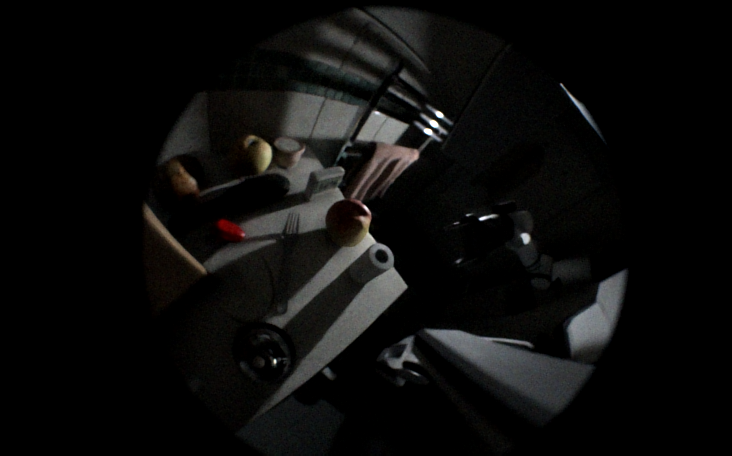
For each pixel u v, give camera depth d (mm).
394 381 670
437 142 840
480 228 329
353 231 238
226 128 171
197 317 108
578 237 846
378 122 445
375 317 258
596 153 481
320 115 304
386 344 923
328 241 275
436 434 815
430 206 1787
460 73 345
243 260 177
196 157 159
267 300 177
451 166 1444
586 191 677
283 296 191
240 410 84
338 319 223
